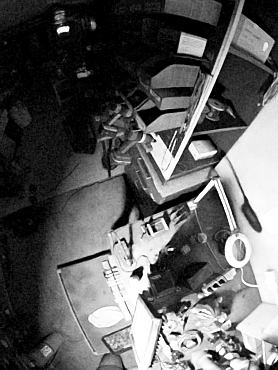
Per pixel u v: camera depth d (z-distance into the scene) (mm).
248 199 794
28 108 2828
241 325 616
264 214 682
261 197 685
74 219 1805
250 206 789
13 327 865
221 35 173
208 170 1019
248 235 852
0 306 987
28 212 1671
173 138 606
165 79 317
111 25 1417
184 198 1280
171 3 110
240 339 580
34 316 1206
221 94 676
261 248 738
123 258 846
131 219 1854
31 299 1306
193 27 217
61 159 2172
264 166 609
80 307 1237
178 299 762
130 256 853
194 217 991
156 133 761
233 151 801
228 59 483
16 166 1878
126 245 879
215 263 861
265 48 188
